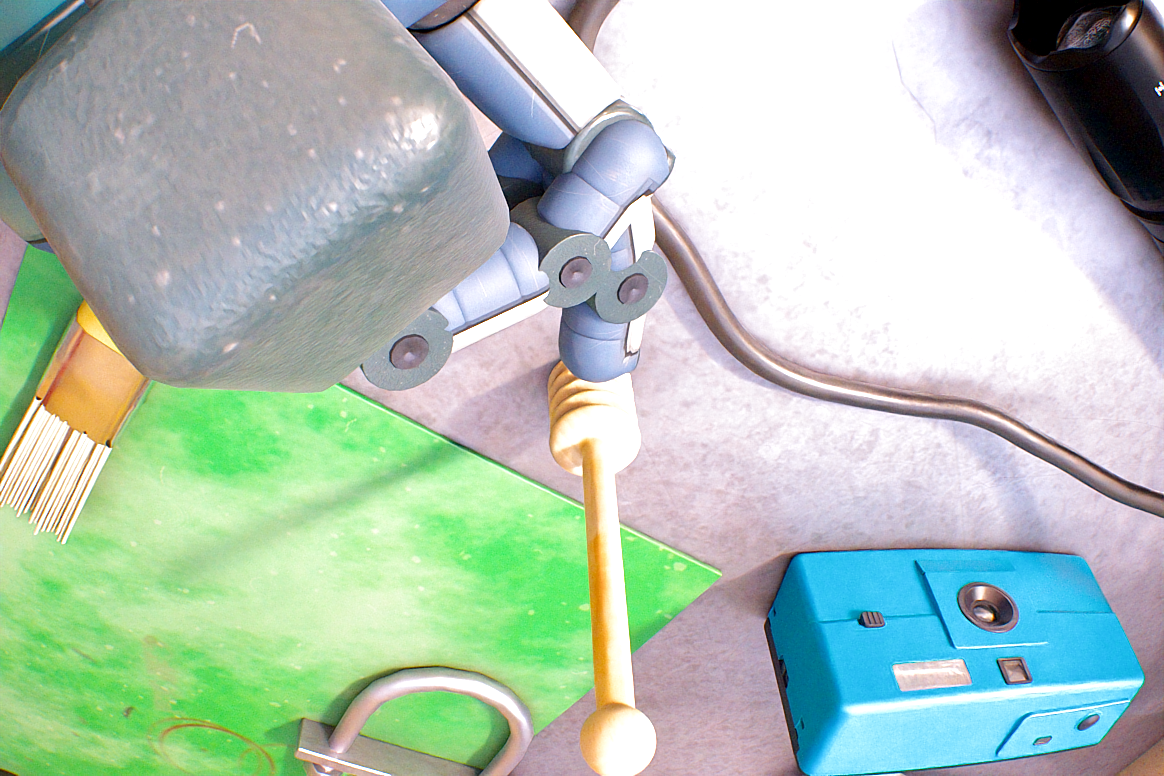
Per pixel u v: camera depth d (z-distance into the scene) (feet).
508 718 0.966
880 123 0.633
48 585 0.871
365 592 0.879
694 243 0.686
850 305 0.721
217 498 0.804
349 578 0.867
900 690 0.725
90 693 0.983
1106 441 0.819
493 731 1.022
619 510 0.836
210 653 0.932
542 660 0.947
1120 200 0.668
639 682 0.987
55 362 0.671
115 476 0.786
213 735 1.026
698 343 0.737
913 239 0.688
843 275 0.705
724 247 0.688
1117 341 0.750
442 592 0.882
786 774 1.125
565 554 0.857
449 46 0.395
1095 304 0.727
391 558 0.853
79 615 0.898
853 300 0.718
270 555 0.847
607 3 0.559
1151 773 1.220
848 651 0.763
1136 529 0.899
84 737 1.043
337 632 0.913
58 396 0.685
